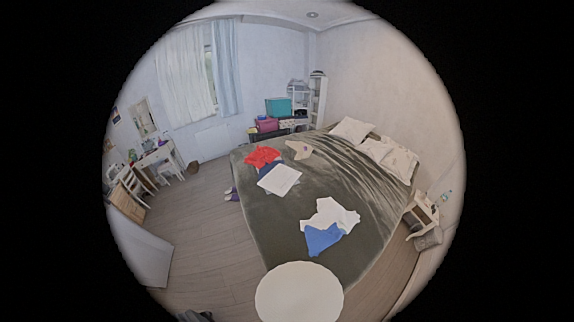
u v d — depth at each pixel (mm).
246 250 873
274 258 398
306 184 743
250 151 1082
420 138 647
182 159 1653
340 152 1034
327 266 358
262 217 561
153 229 786
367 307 327
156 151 1003
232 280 630
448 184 330
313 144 1176
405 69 437
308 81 1791
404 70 456
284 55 1378
